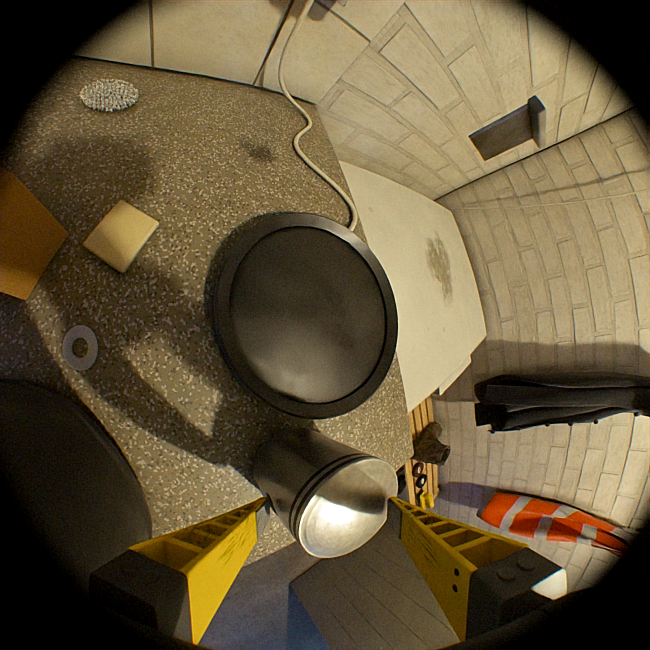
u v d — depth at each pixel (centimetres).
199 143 14.7
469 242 69.6
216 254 15.4
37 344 6.0
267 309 15.8
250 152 18.1
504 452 64.9
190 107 13.8
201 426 12.8
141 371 11.0
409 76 20.2
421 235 47.5
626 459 22.7
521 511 46.7
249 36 11.0
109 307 10.0
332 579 76.1
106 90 7.2
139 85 9.7
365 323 21.1
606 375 28.4
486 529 66.3
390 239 39.1
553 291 46.5
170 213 13.2
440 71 18.3
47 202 6.2
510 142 5.4
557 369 47.5
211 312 14.8
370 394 19.3
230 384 14.8
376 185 40.7
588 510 28.8
